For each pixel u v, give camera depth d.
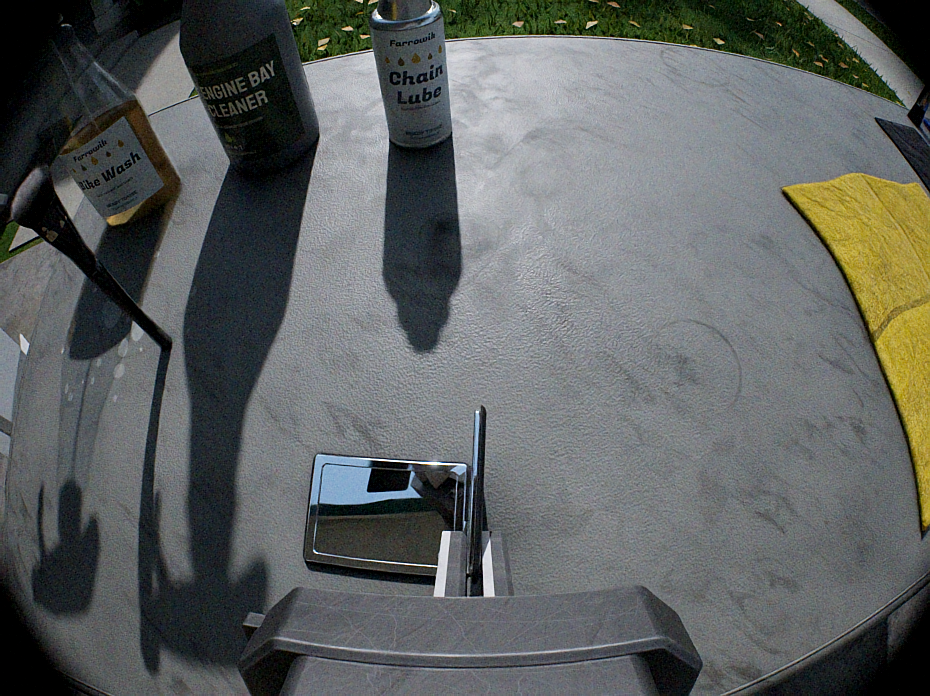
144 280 0.316
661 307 0.287
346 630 0.095
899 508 0.211
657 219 0.320
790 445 0.242
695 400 0.259
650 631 0.091
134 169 0.304
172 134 0.408
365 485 0.242
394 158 0.355
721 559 0.217
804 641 0.185
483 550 0.156
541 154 0.352
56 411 0.267
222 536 0.232
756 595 0.204
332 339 0.285
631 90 0.396
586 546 0.227
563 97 0.388
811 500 0.225
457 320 0.288
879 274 0.291
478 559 0.145
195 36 0.231
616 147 0.355
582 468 0.246
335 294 0.300
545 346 0.278
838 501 0.222
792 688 0.682
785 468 0.236
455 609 0.105
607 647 0.088
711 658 0.191
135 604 0.207
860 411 0.246
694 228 0.316
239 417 0.264
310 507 0.236
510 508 0.238
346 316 0.292
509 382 0.269
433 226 0.321
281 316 0.294
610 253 0.307
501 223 0.320
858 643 0.693
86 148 0.258
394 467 0.245
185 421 0.263
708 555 0.218
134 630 0.199
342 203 0.336
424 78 0.299
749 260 0.303
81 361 0.286
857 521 0.213
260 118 0.307
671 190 0.333
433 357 0.278
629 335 0.279
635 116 0.376
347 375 0.274
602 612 0.100
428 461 0.248
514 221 0.321
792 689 0.680
